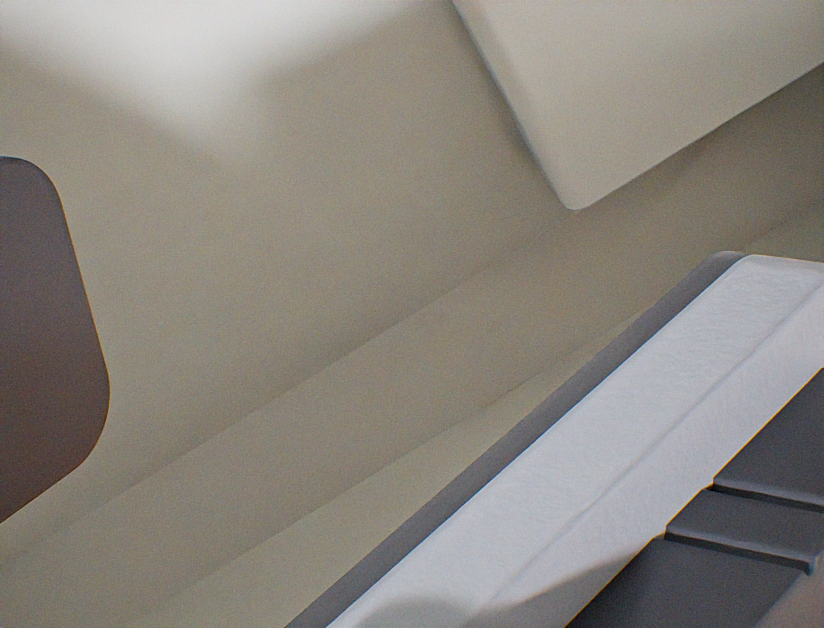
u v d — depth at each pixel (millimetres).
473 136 424
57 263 146
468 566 90
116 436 449
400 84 400
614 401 100
